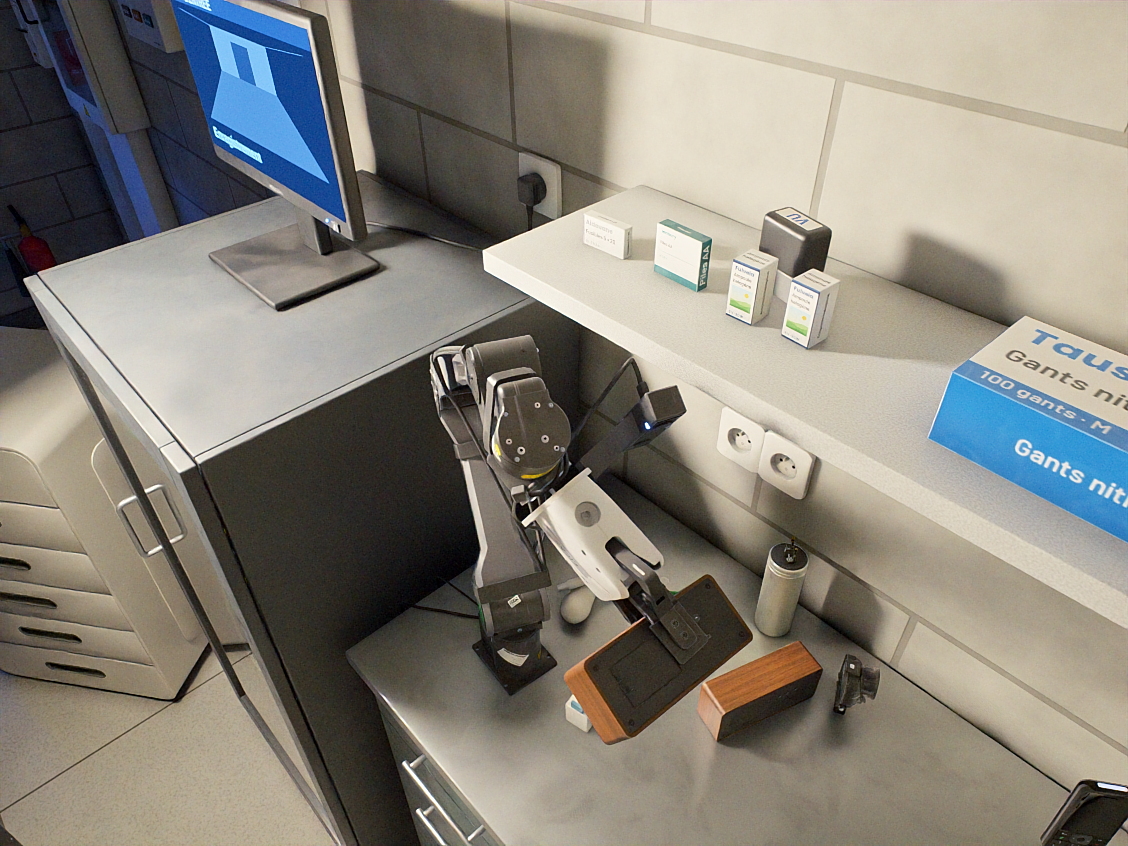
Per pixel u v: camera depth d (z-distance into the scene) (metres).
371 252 1.231
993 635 0.910
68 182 3.241
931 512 0.576
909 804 0.906
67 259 3.373
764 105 0.822
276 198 1.395
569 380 1.252
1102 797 0.789
